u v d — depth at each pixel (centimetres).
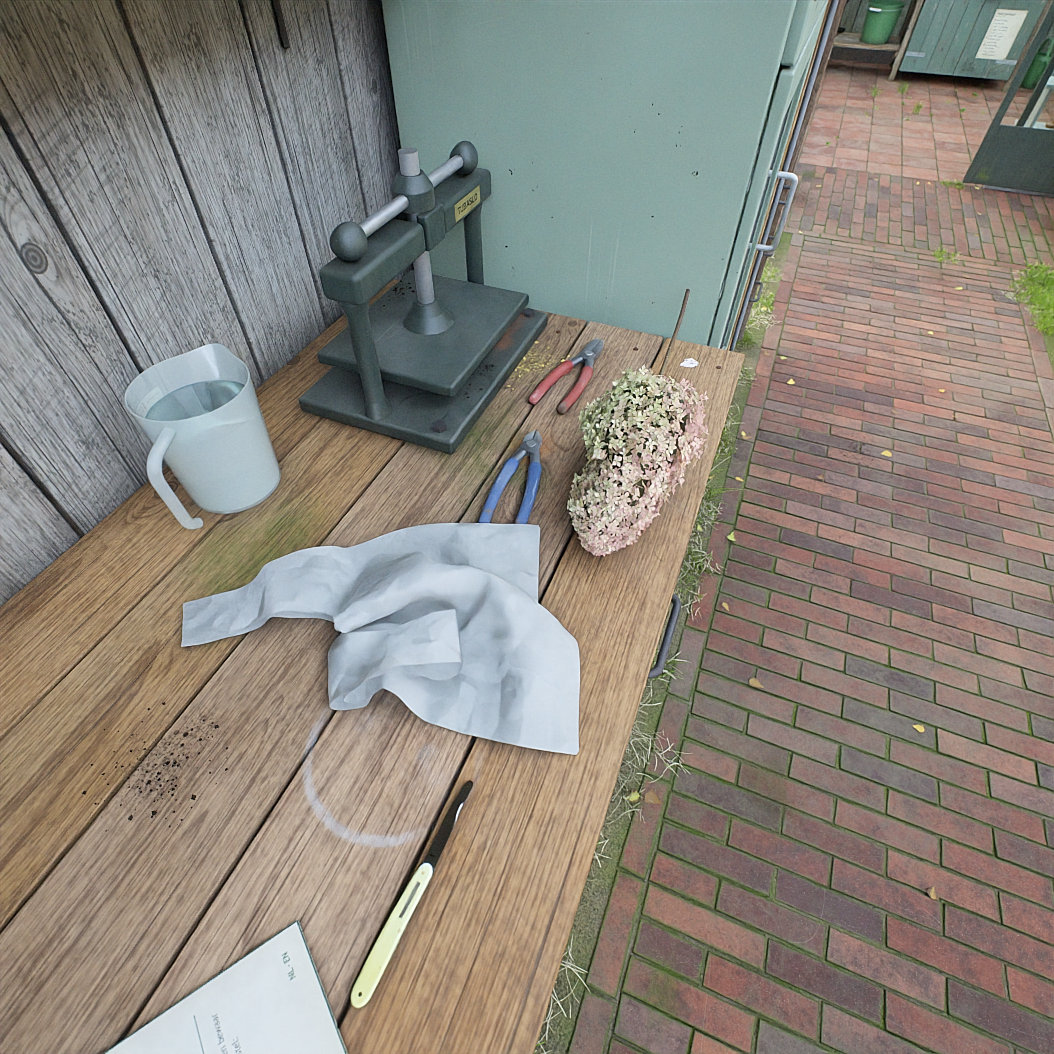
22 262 52.0
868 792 131.6
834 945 113.4
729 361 85.9
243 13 64.7
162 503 67.5
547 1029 105.1
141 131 58.1
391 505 67.3
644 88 73.9
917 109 455.2
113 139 56.0
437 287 85.9
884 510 187.2
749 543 178.2
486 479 71.2
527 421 77.0
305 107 75.8
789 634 158.1
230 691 52.6
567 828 45.4
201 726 50.5
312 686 52.9
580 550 63.1
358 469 71.1
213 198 67.5
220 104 64.9
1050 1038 104.6
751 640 156.6
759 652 154.3
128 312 62.1
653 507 59.9
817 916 116.8
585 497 59.6
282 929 41.1
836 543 178.2
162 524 65.4
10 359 53.3
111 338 61.3
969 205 342.7
